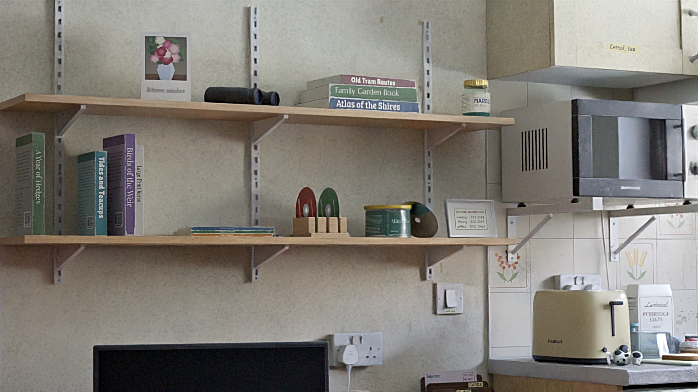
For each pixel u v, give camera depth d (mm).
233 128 3904
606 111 3983
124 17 3780
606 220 4445
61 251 3622
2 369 3590
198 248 3841
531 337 4298
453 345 4184
